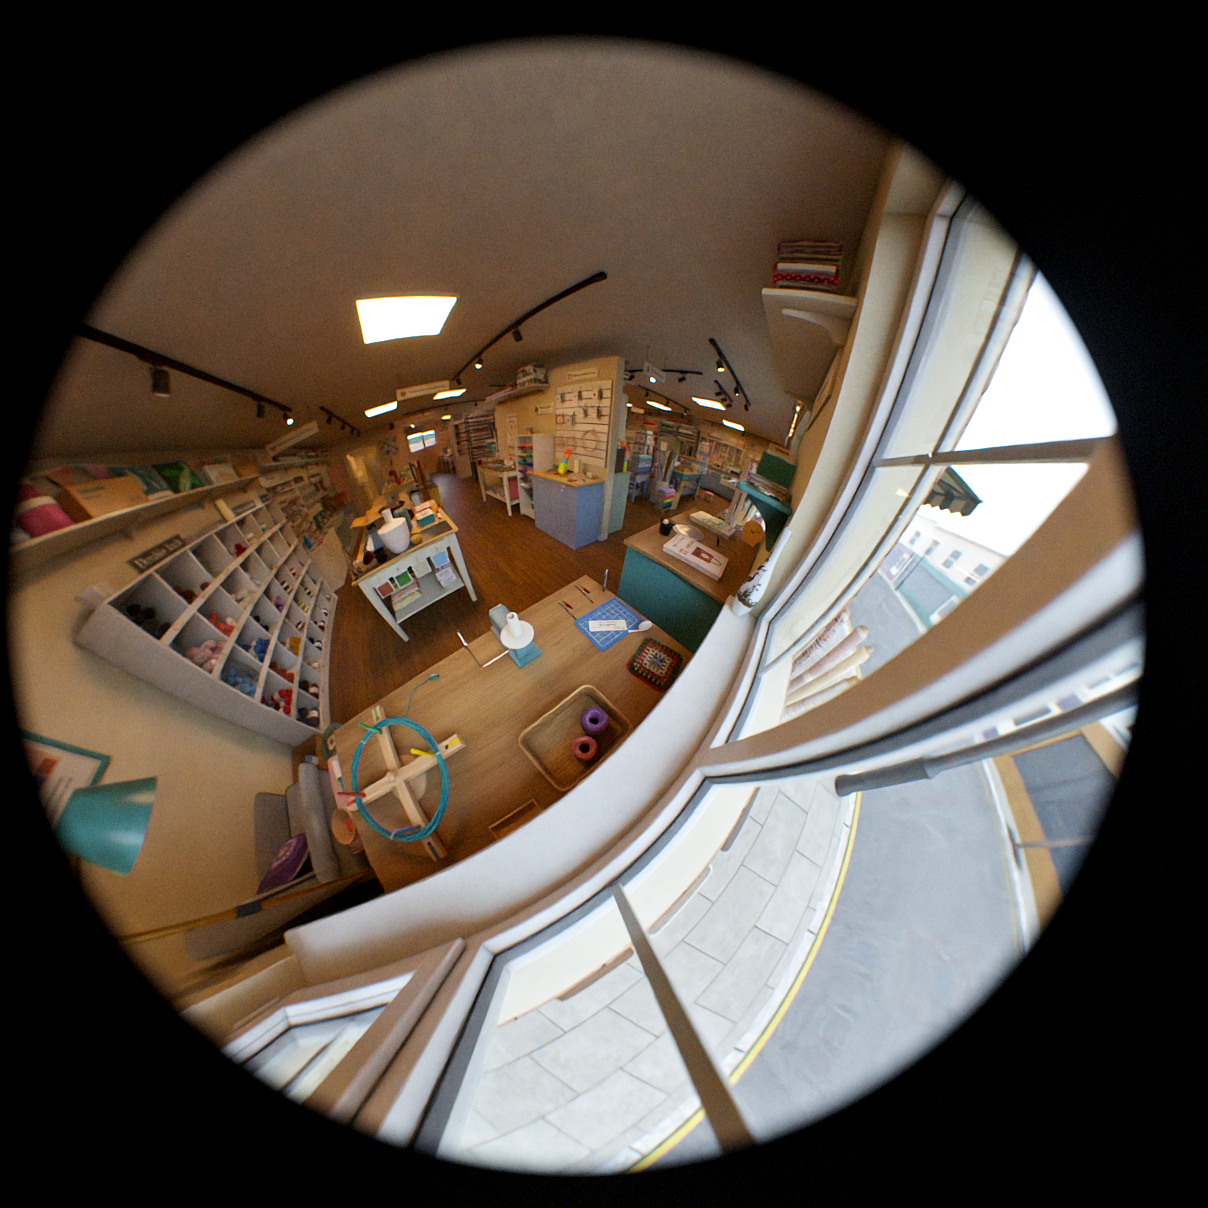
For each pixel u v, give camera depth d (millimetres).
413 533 1385
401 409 2429
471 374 1809
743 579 835
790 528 390
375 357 527
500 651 747
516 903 125
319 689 972
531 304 515
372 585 1095
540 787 446
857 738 55
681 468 3463
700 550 920
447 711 572
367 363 541
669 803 241
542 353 1444
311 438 1187
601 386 1432
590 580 1031
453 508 3714
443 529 1388
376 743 436
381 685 1249
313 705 823
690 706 412
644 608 1141
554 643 782
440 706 580
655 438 7170
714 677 459
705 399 2450
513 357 1476
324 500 2232
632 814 263
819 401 236
